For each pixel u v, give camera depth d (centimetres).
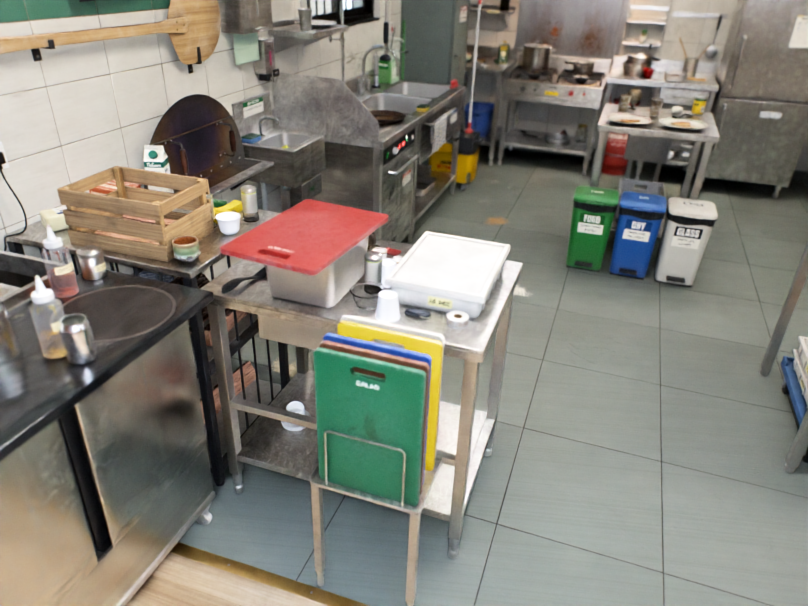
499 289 202.8
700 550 223.7
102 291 190.1
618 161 591.1
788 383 290.1
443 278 190.6
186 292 191.4
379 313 182.2
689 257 390.6
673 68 586.0
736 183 589.0
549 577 211.3
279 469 223.4
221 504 233.2
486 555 217.8
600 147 407.5
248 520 227.2
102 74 243.9
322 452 178.1
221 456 236.4
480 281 189.7
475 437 239.8
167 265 200.0
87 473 165.4
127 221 199.1
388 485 175.5
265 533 222.5
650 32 581.3
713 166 550.1
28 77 215.3
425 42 528.0
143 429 178.6
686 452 267.2
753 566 219.0
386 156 363.8
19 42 202.4
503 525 229.5
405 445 166.6
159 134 269.7
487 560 216.2
